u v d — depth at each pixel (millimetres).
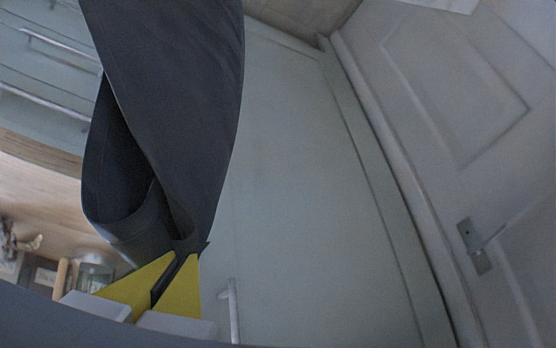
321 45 1380
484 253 517
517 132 593
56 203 475
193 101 196
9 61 573
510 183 553
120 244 113
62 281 483
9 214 512
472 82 774
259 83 939
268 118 832
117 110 178
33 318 59
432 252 631
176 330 69
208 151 177
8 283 72
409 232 688
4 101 512
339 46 1372
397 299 507
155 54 211
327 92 1085
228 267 455
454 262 573
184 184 154
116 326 62
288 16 1398
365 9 1330
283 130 820
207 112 196
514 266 441
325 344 388
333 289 490
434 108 861
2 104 505
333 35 1440
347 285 507
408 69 1014
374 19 1257
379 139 980
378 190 774
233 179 623
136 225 116
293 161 743
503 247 493
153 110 175
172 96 192
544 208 451
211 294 405
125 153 166
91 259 554
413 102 936
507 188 554
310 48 1278
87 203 121
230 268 454
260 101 874
